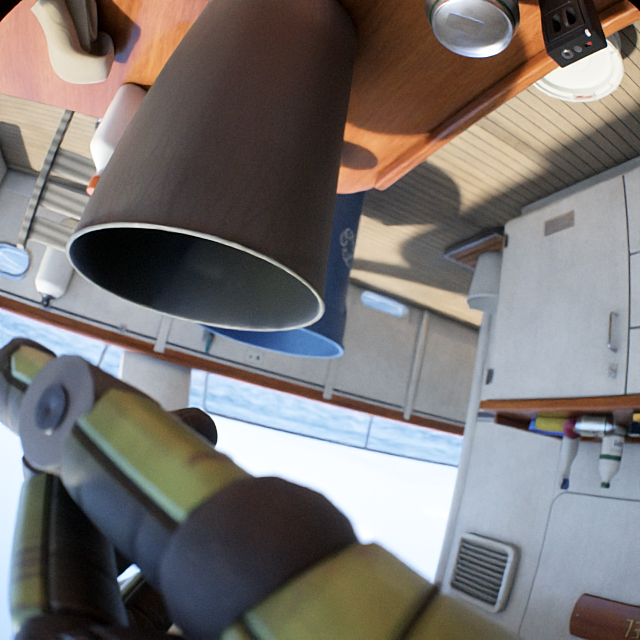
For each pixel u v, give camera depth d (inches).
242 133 10.89
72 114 37.85
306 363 124.38
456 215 84.20
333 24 14.26
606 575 57.02
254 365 118.76
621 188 52.06
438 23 10.38
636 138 49.81
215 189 10.17
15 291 97.04
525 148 60.59
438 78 17.98
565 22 9.47
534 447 81.56
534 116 53.72
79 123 76.04
